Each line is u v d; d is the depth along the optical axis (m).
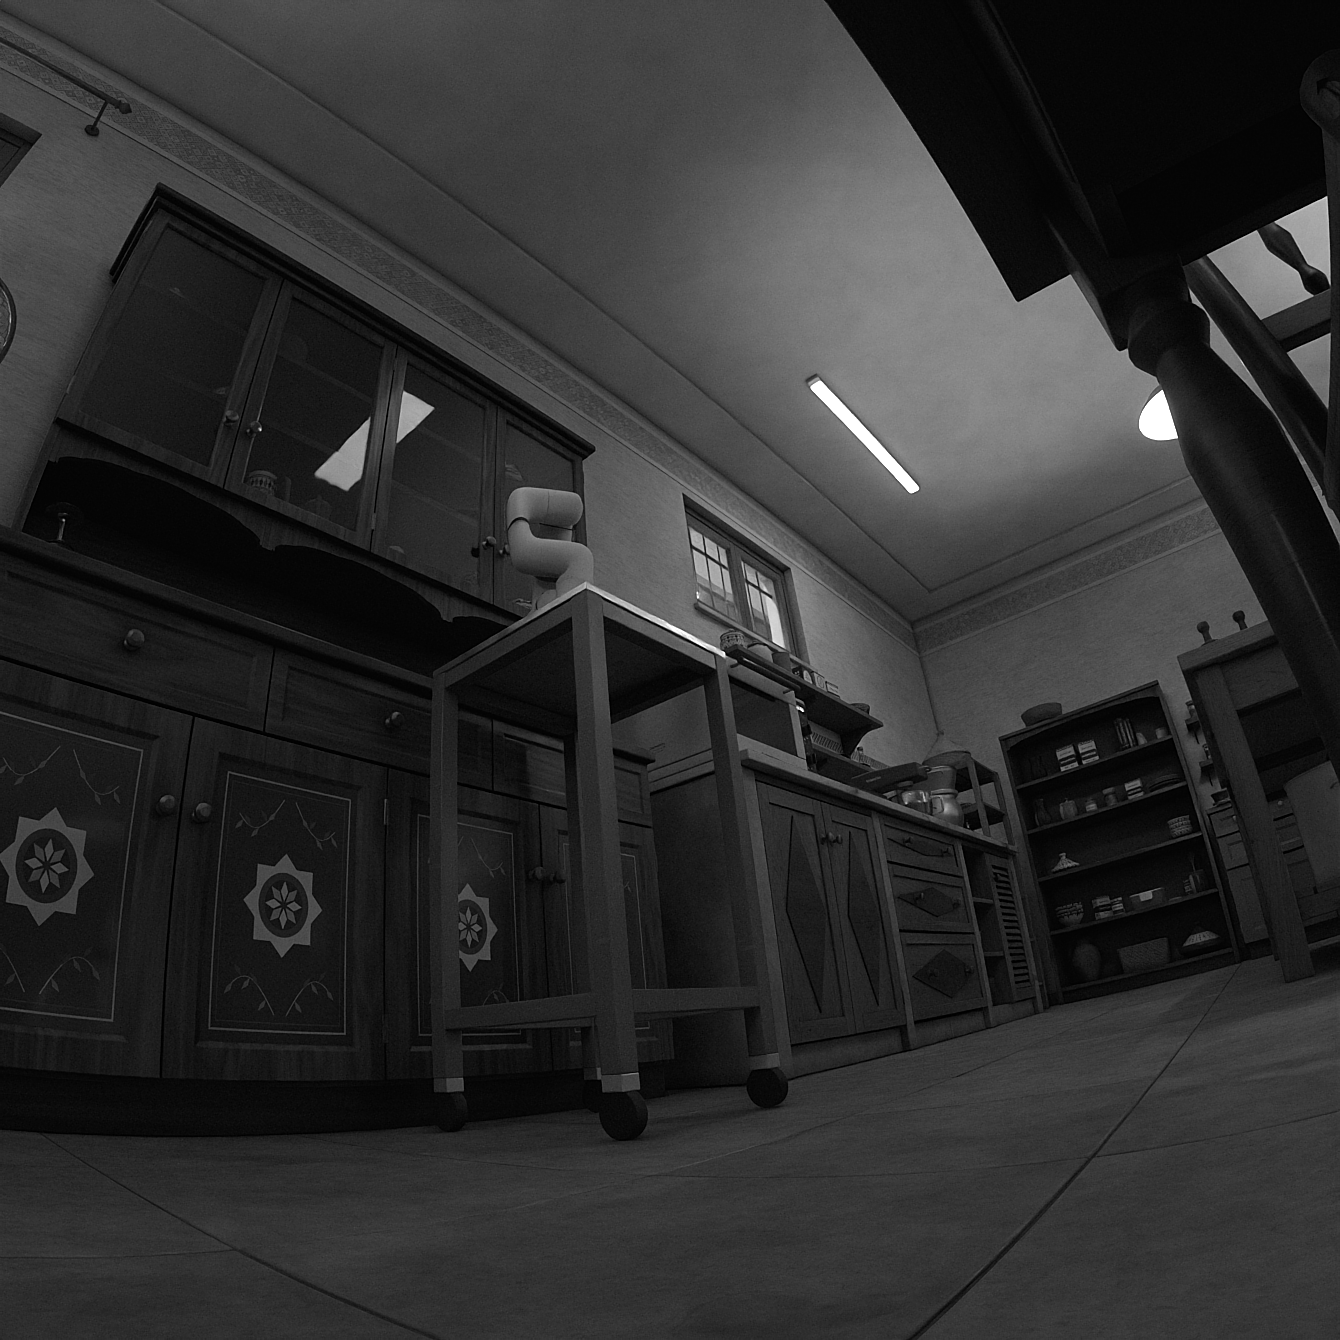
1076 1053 1.212
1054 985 4.578
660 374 3.625
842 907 2.380
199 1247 0.392
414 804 1.530
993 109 0.501
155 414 1.670
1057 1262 0.278
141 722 1.154
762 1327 0.269
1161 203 0.516
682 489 3.895
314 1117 1.155
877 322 3.437
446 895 1.374
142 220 1.685
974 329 3.485
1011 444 4.260
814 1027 2.033
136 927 1.035
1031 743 5.145
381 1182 0.688
